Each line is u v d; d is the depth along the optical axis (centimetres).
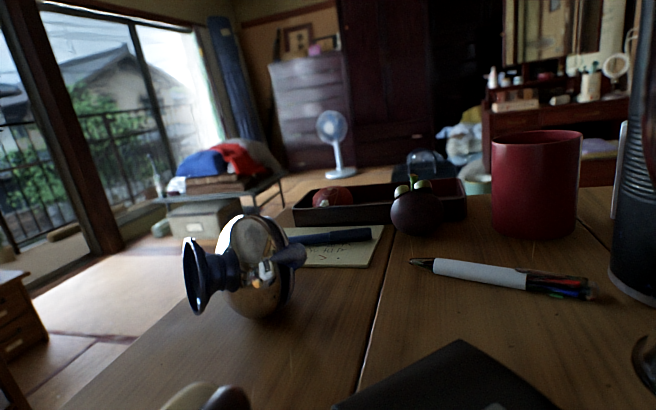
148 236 293.8
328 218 47.3
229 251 26.8
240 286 26.2
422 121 375.0
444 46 343.9
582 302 25.5
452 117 365.5
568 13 219.7
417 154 386.7
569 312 24.8
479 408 17.4
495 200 37.7
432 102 365.4
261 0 430.5
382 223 45.6
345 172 382.4
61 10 248.4
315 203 50.7
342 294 31.6
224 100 395.4
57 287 222.2
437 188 51.7
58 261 269.6
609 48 236.6
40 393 130.2
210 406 15.7
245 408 15.7
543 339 22.8
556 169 32.6
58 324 177.2
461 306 27.3
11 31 216.9
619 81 221.5
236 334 28.4
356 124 395.3
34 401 126.6
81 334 164.7
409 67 359.7
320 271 36.4
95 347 153.0
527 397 17.7
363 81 376.8
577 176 33.7
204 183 257.6
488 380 18.9
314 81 406.0
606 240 33.2
